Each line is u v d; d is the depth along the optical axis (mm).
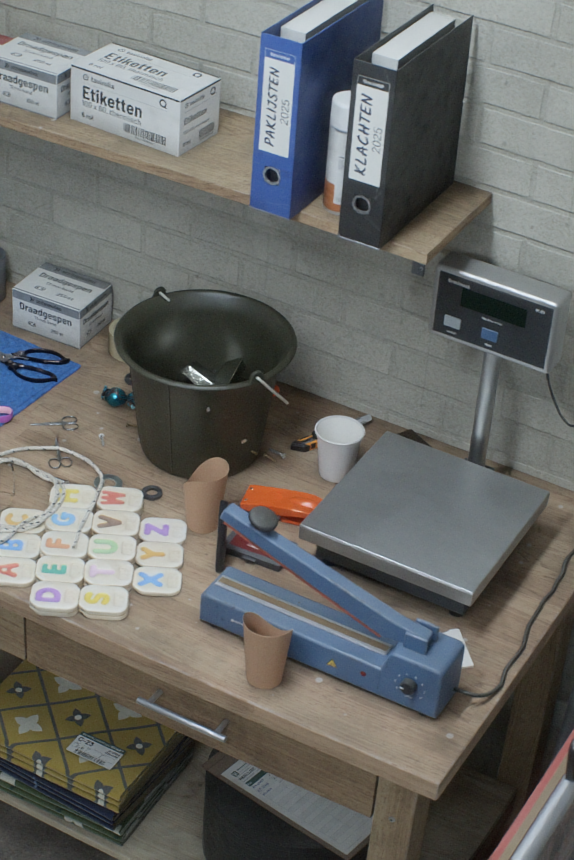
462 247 3251
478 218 3204
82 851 3744
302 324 3518
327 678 2945
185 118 3159
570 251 3144
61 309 3623
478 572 3033
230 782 3405
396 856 2981
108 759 3490
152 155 3186
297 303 3498
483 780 3714
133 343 3335
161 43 3352
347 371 3520
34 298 3642
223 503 3092
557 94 3005
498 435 3417
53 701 3612
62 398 3517
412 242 3000
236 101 3335
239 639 3006
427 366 3420
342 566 3148
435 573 3024
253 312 3394
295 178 2994
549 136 3052
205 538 3209
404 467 3253
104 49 3276
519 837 2335
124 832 3497
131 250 3639
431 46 2873
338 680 2943
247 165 3178
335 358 3519
